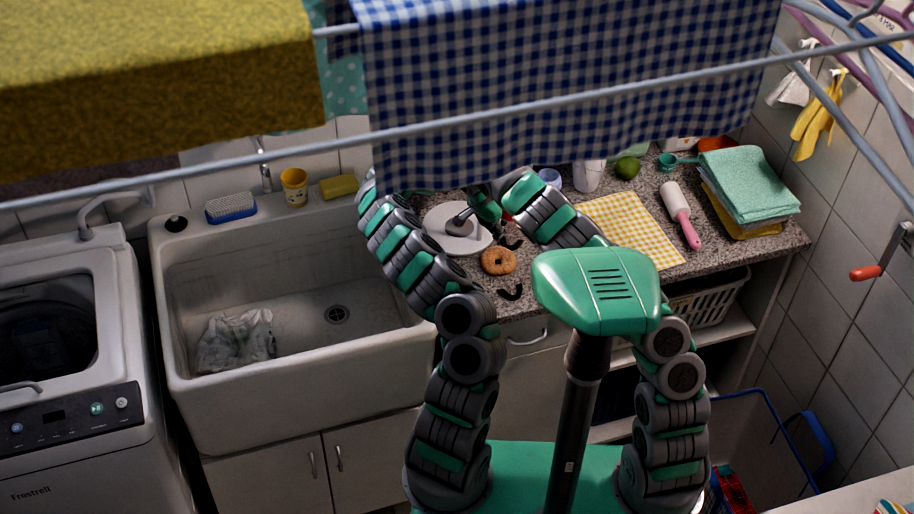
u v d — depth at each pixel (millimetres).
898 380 2127
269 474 2362
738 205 2254
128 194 2199
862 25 854
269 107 603
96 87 555
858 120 2066
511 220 2353
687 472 1736
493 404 1732
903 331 2074
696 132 745
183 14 585
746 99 737
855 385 2288
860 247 2155
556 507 1684
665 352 1619
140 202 2312
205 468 2253
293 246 2441
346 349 2068
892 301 2088
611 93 545
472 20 607
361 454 2431
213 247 2354
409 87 629
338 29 585
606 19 640
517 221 1651
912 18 1854
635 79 688
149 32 568
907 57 1890
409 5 597
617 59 667
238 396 2065
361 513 2659
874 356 2192
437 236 2290
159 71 560
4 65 545
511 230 2332
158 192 2307
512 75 650
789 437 2641
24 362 2350
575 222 1617
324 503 2553
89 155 586
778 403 2659
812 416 2438
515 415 2518
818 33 845
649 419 1675
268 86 592
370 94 623
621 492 1831
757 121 2452
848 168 2135
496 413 2479
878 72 708
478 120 527
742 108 743
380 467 2509
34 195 843
